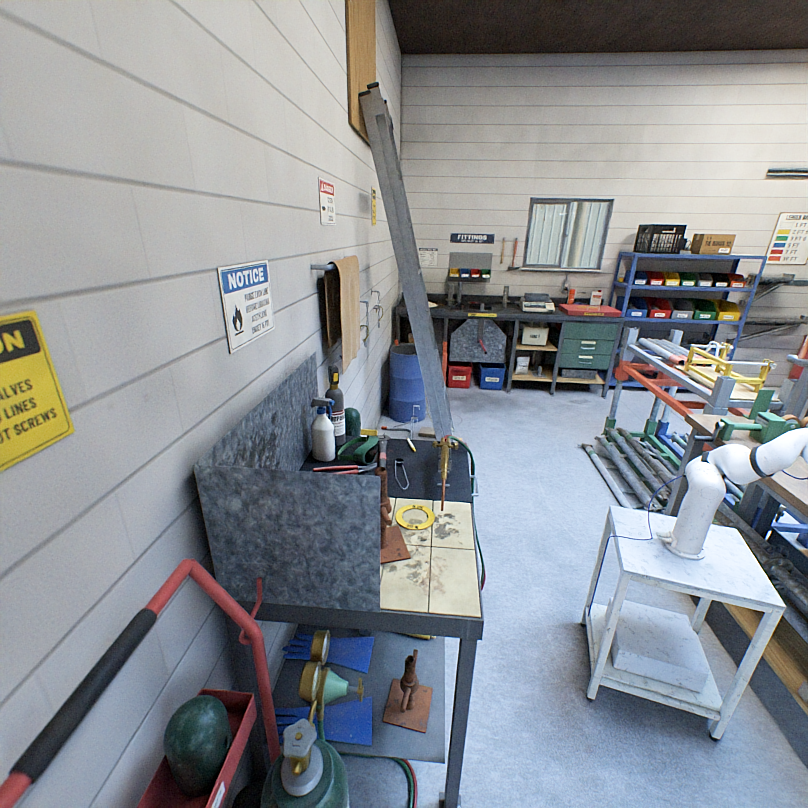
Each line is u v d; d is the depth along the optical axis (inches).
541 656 71.82
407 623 40.15
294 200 58.15
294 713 53.08
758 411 81.86
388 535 49.14
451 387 192.76
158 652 33.76
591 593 74.07
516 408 172.09
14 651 22.00
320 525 36.26
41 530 23.05
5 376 20.54
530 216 186.72
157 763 34.58
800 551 82.28
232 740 34.75
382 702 54.82
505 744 59.52
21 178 21.03
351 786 54.71
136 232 28.83
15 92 20.60
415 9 132.30
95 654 27.34
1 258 20.26
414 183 182.89
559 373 191.65
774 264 183.94
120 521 28.78
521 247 189.31
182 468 35.47
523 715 63.09
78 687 22.60
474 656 41.13
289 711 53.21
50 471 23.37
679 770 57.40
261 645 34.16
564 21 137.75
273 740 38.77
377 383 148.33
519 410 170.23
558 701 65.10
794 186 172.45
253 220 46.10
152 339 30.94
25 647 22.58
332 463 64.28
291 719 52.43
